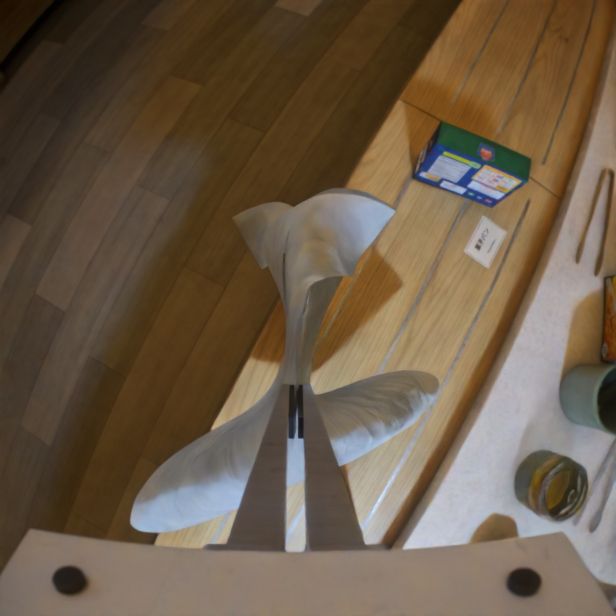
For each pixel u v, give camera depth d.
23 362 1.415
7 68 1.347
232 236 1.425
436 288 0.653
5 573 0.065
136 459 1.444
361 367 0.653
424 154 0.584
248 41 1.392
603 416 0.590
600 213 0.607
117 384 1.432
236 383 0.648
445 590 0.069
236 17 1.383
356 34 1.404
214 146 1.409
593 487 0.612
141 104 1.390
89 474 1.440
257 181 1.420
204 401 1.444
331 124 1.419
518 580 0.068
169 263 1.422
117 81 1.380
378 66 1.414
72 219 1.403
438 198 0.647
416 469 0.663
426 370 0.657
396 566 0.076
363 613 0.066
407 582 0.072
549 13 0.636
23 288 1.404
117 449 1.440
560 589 0.066
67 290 1.411
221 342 1.439
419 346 0.655
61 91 1.370
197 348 1.437
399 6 1.402
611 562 0.634
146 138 1.398
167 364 1.435
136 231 1.412
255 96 1.405
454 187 0.626
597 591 0.064
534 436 0.616
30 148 1.378
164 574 0.072
